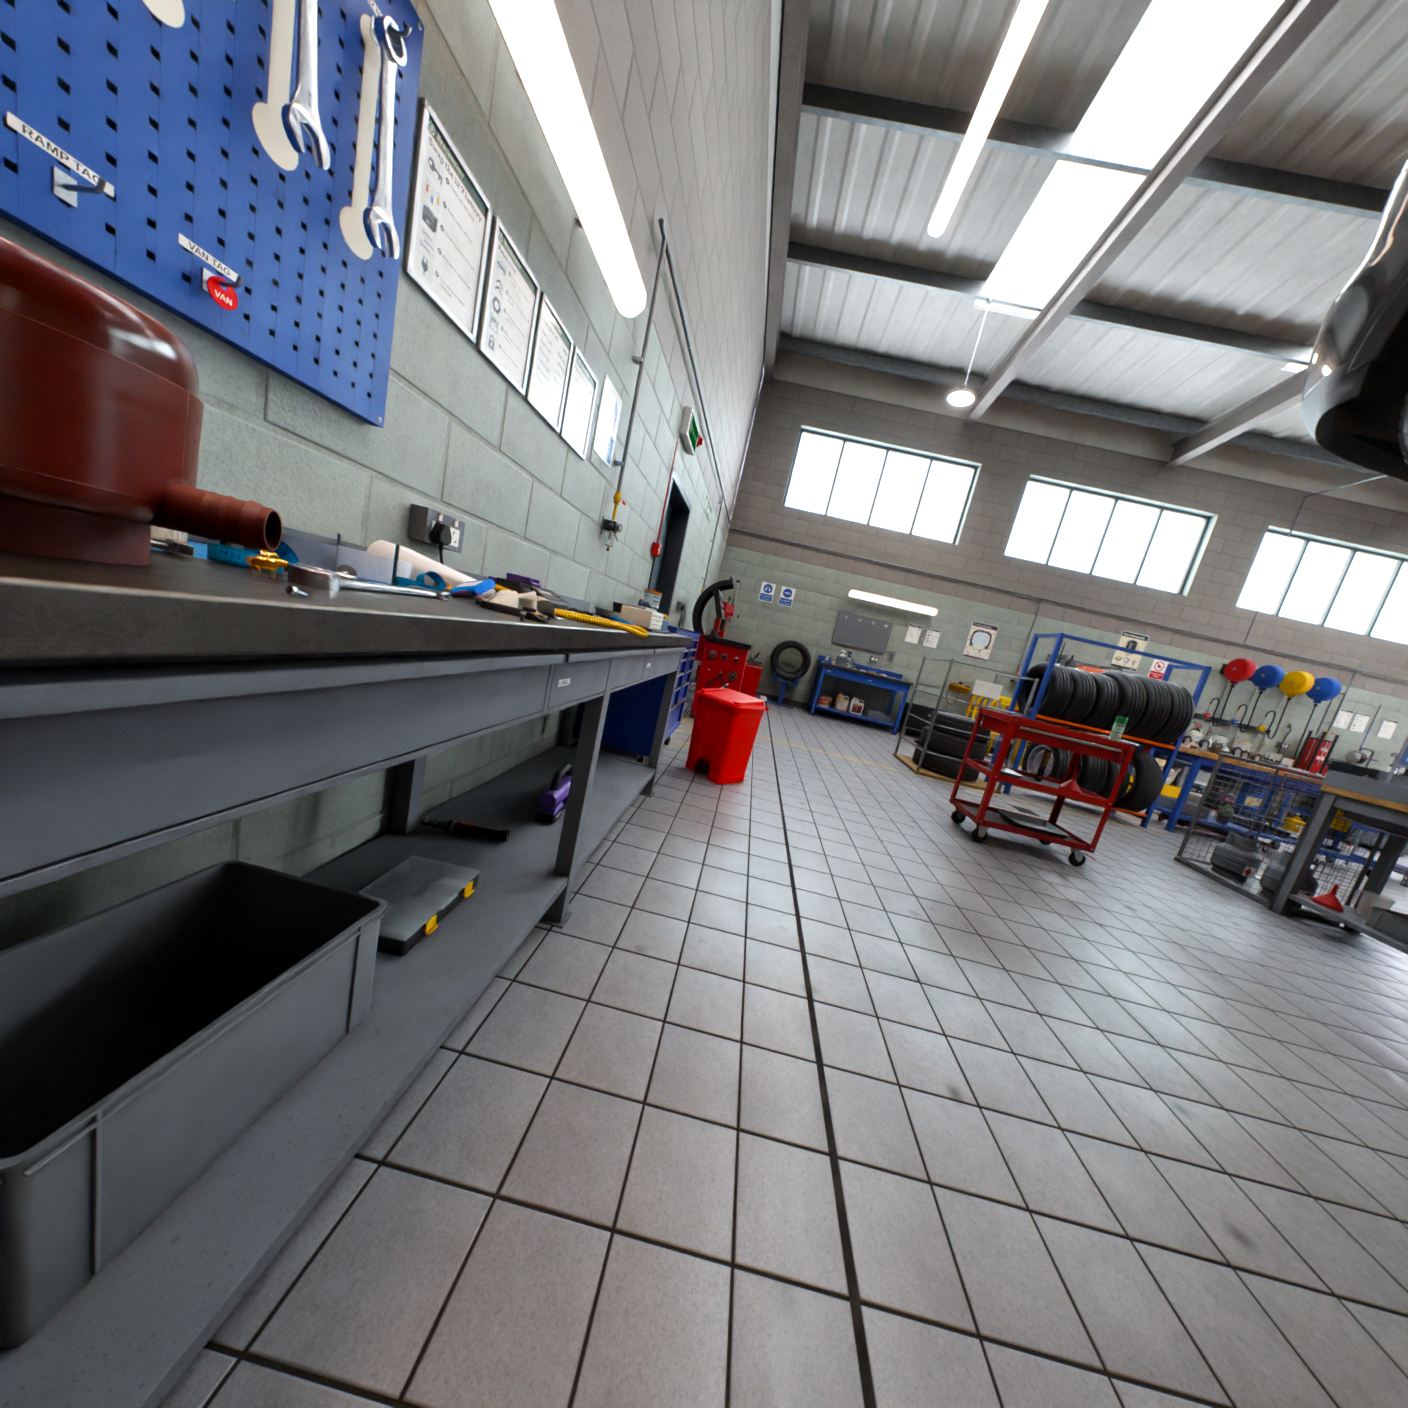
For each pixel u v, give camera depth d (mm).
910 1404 606
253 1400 502
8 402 246
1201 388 6137
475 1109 826
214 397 721
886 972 1471
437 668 515
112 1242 470
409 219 959
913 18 3545
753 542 7719
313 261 783
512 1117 827
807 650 7579
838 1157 889
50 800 258
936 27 3563
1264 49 3117
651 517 3186
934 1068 1147
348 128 787
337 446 928
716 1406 569
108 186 552
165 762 306
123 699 260
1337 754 7516
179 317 661
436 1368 549
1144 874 3139
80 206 537
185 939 732
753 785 3074
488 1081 877
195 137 614
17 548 272
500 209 1199
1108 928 2171
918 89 3932
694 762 3054
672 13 1823
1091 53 3496
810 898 1812
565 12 1257
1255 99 3531
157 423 302
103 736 273
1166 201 4270
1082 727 4620
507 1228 683
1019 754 4703
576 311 1661
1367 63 3253
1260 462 6986
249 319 717
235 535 337
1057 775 4626
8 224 510
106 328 270
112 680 255
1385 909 2625
